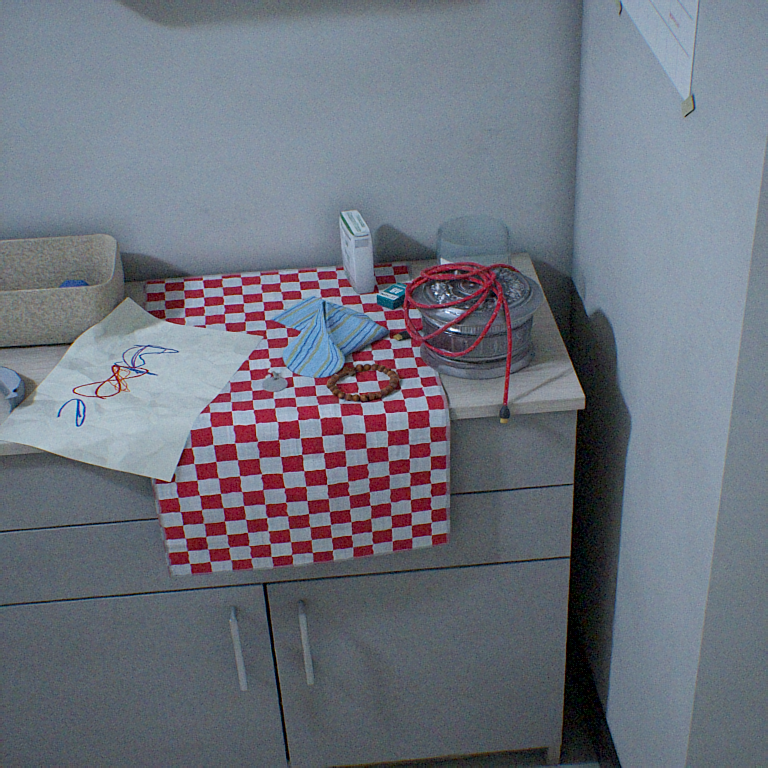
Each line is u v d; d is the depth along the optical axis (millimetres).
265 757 2320
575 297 2244
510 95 2055
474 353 1926
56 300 1987
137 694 2202
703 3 1470
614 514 2145
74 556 2018
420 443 1916
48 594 2058
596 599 2347
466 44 2001
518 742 2354
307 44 1980
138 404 1923
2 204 2088
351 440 1901
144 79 1990
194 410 1901
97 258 2115
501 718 2313
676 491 1786
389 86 2029
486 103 2059
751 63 1352
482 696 2276
